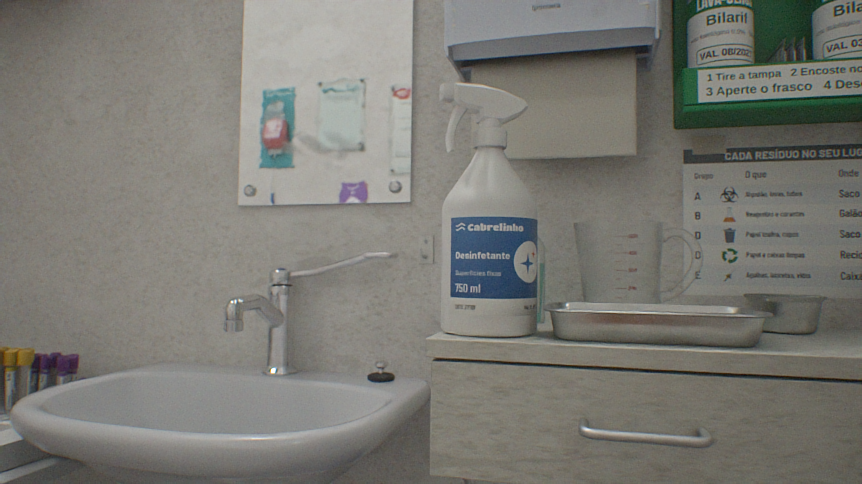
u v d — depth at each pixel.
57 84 0.988
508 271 0.550
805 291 0.667
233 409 0.768
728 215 0.693
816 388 0.454
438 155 0.797
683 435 0.479
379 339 0.808
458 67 0.737
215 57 0.902
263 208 0.867
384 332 0.807
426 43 0.808
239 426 0.761
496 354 0.523
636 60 0.721
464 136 0.788
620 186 0.730
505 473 0.518
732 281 0.689
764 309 0.608
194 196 0.901
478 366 0.528
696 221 0.703
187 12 0.920
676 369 0.482
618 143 0.688
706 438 0.447
